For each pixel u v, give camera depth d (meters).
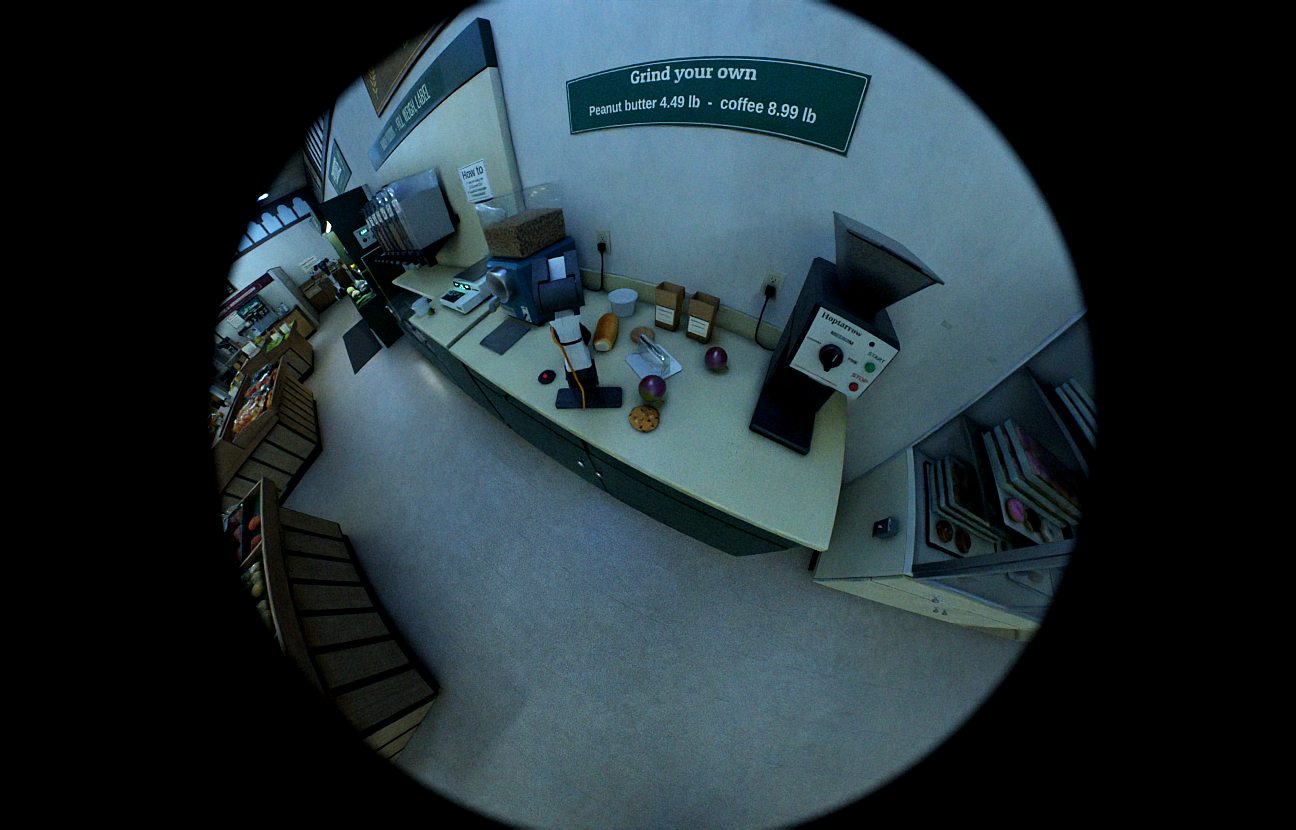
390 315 2.157
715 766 0.508
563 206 0.823
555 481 1.499
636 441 0.681
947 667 0.556
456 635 0.850
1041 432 0.308
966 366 0.452
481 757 0.429
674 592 1.151
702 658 0.919
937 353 0.508
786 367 0.650
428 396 1.843
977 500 0.476
